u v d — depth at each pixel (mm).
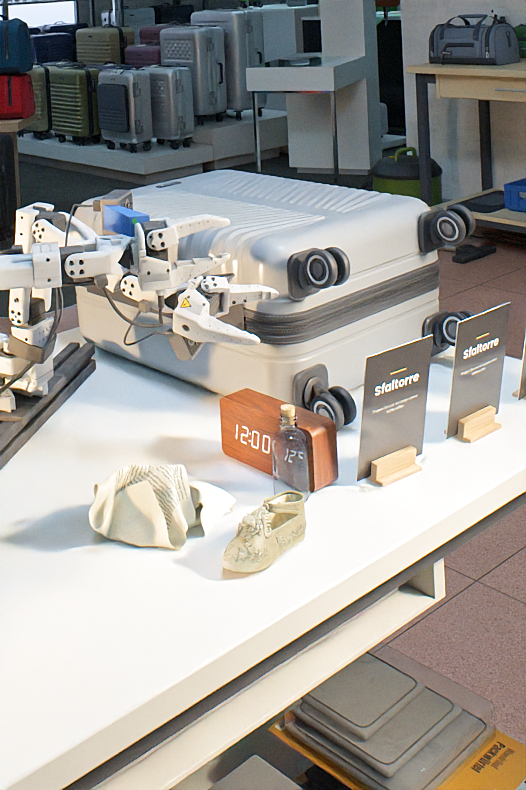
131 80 6909
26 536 1114
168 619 958
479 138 5433
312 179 6708
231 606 972
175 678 877
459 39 4897
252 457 1239
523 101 4581
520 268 4558
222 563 1021
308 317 1353
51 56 10359
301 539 1071
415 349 1200
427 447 1269
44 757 795
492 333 1299
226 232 1437
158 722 861
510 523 2511
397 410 1200
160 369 1530
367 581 1031
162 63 7523
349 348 1413
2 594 1011
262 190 1693
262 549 1027
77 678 883
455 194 5569
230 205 1584
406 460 1210
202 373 1451
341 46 6756
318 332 1366
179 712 876
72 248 1116
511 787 1358
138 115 6931
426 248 1517
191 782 1521
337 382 1399
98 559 1063
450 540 1184
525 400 1388
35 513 1162
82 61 8298
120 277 1256
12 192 5550
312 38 9245
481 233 5172
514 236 5077
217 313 1249
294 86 6178
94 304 1627
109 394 1483
